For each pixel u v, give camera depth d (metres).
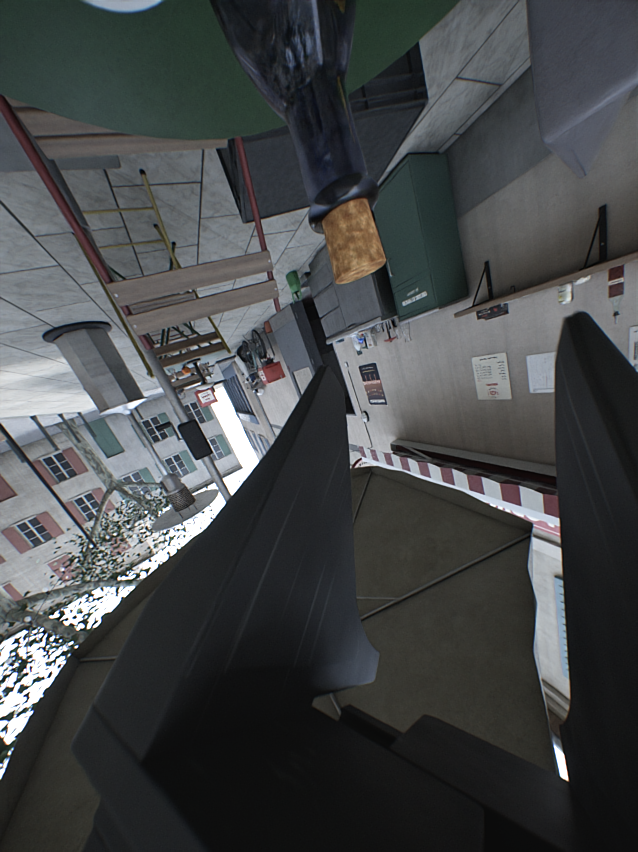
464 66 1.245
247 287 0.745
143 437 2.879
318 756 0.050
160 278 0.637
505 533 1.336
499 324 2.055
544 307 1.781
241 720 0.051
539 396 2.044
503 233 1.789
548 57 0.535
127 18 0.195
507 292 1.919
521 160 1.559
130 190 1.233
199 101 0.267
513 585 1.079
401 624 1.253
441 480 2.372
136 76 0.229
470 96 1.442
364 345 3.521
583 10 0.487
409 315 2.227
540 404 2.063
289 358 5.405
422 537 1.568
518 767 0.075
